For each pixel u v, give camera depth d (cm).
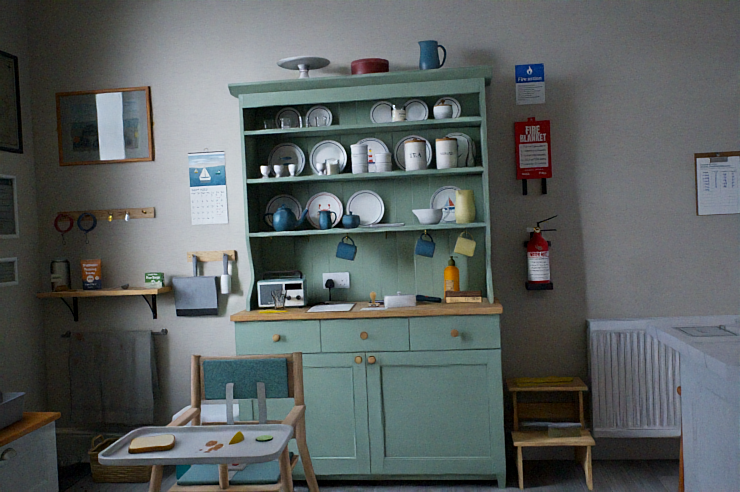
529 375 377.9
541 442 334.4
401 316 339.2
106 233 403.6
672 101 364.6
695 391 215.4
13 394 333.2
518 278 376.9
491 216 377.5
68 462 397.2
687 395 220.7
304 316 343.2
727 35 360.4
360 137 380.8
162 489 358.0
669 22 363.5
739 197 361.0
